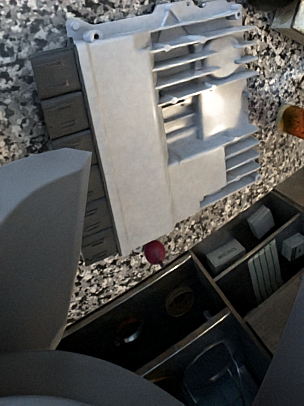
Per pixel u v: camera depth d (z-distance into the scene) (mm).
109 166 177
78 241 91
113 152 179
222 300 1069
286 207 1404
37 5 187
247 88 265
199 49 212
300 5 238
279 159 299
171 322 1349
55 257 68
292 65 283
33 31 189
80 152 94
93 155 174
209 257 1392
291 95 289
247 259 1215
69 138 167
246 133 229
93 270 237
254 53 261
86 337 1174
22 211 50
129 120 179
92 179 177
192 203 217
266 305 957
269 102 279
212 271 1377
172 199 209
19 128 196
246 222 1485
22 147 199
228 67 217
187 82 222
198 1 231
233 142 240
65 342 1139
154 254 231
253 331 937
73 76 162
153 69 185
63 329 80
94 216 182
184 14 219
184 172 209
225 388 1094
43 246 61
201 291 1384
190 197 215
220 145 218
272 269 1294
